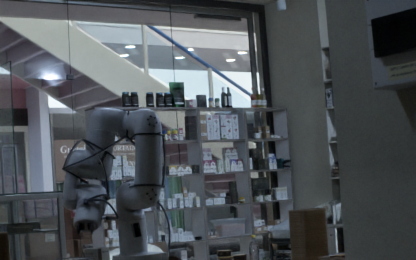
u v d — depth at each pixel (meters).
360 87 2.120
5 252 1.917
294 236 2.625
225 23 9.939
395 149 2.023
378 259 2.074
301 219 2.595
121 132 2.292
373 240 2.088
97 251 2.060
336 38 2.190
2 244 1.915
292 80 8.679
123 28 14.411
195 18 8.991
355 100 2.136
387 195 2.047
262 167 8.458
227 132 8.243
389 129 2.039
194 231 8.093
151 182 2.189
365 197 2.111
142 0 8.110
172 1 8.321
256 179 8.568
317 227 2.624
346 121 2.165
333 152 8.220
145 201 2.188
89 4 8.001
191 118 7.995
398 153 2.015
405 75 1.884
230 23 9.959
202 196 7.969
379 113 2.066
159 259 2.269
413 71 1.863
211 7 8.617
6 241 1.922
